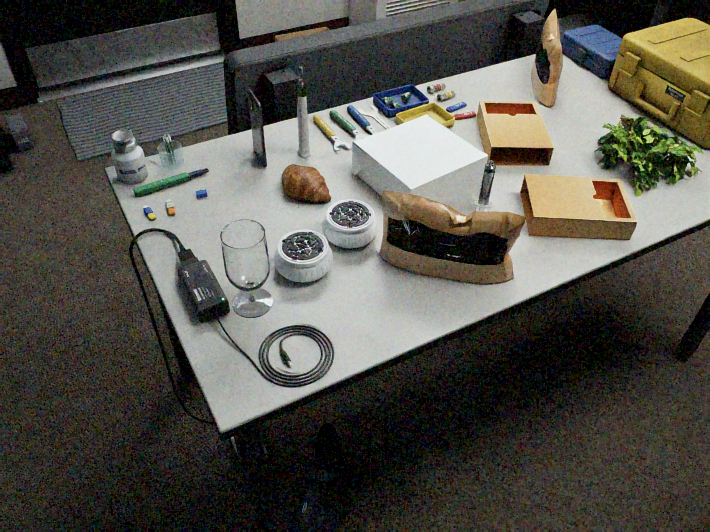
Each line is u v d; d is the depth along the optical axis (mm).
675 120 1548
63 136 2850
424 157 1337
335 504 1612
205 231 1273
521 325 2107
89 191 2572
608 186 1343
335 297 1152
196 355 1053
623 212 1290
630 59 1593
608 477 1726
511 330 2091
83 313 2109
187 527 1609
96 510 1635
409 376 1952
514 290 1172
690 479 1727
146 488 1680
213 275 1142
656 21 2530
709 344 2064
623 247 1262
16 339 2026
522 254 1242
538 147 1419
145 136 2846
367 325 1106
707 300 1843
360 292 1162
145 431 1800
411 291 1166
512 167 1449
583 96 1683
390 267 1210
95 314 2107
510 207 1345
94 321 2085
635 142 1417
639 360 2012
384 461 1748
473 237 1122
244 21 3300
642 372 1979
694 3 3071
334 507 1595
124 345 2017
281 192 1367
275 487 1689
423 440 1796
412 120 1441
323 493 1572
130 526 1608
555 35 1630
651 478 1727
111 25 3074
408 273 1199
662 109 1575
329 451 1720
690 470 1746
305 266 1139
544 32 1675
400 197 1123
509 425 1836
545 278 1196
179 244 1219
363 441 1791
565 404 1890
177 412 1846
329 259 1169
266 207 1330
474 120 1589
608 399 1906
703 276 2288
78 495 1663
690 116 1513
